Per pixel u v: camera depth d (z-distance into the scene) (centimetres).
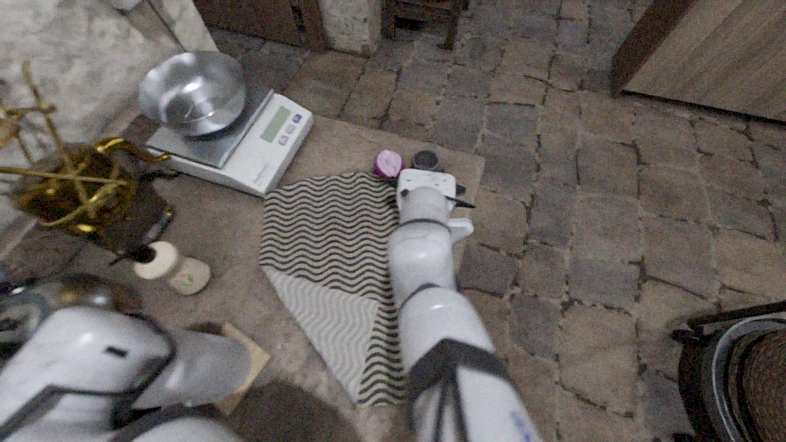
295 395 52.5
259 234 66.5
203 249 65.3
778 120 179.5
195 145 66.3
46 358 24.4
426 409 17.3
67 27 56.8
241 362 49.9
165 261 50.6
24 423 22.5
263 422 50.9
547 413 117.5
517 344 129.1
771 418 91.6
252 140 69.0
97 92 64.4
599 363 124.9
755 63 152.1
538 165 170.1
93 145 54.3
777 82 155.7
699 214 153.6
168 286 61.8
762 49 146.7
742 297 134.8
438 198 43.4
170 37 75.7
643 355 125.7
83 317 26.4
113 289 56.2
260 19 212.9
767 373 96.7
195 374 38.1
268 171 68.4
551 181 164.8
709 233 148.9
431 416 16.6
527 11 234.8
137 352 28.1
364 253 63.7
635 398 119.1
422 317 22.9
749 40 145.5
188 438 17.6
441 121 186.3
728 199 156.9
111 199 52.4
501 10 235.7
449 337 19.4
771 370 97.1
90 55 61.4
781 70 151.0
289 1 194.0
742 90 163.8
